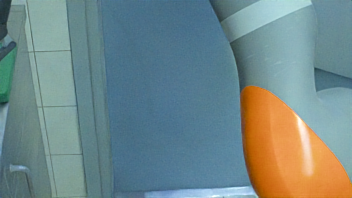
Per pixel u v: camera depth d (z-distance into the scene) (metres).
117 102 2.798
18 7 1.778
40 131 2.059
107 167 2.238
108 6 3.263
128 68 2.947
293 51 0.989
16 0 1.799
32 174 1.870
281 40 0.990
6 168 1.502
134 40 3.081
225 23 1.037
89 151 2.173
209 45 3.060
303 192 0.967
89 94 2.016
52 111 2.068
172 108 2.776
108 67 2.950
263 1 0.993
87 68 1.951
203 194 2.462
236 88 2.863
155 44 3.062
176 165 2.562
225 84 2.880
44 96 2.027
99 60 1.945
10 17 1.747
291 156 0.965
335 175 0.968
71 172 2.251
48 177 2.198
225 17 1.030
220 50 3.037
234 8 1.010
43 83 1.994
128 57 2.998
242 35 1.016
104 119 2.096
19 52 1.685
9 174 1.534
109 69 2.941
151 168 2.550
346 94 1.029
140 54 3.013
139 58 2.994
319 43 2.852
